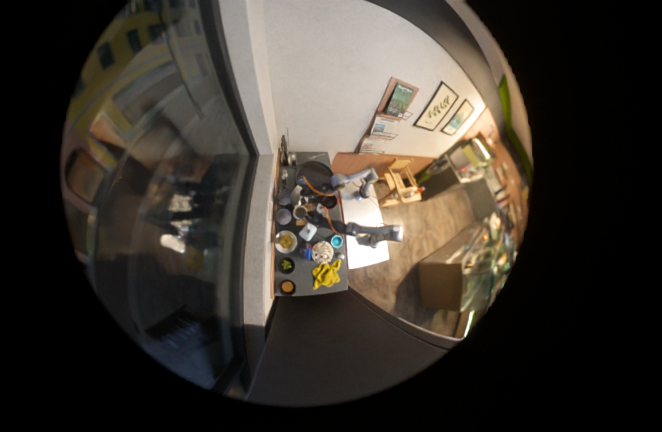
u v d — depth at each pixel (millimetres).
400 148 1199
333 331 233
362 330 196
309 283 581
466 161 788
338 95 742
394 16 224
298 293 542
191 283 957
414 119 820
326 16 325
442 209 1558
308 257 468
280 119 926
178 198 1723
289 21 357
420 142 1074
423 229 1410
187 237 1357
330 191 599
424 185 1665
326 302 497
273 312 488
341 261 657
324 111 863
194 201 1723
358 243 747
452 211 1477
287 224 730
